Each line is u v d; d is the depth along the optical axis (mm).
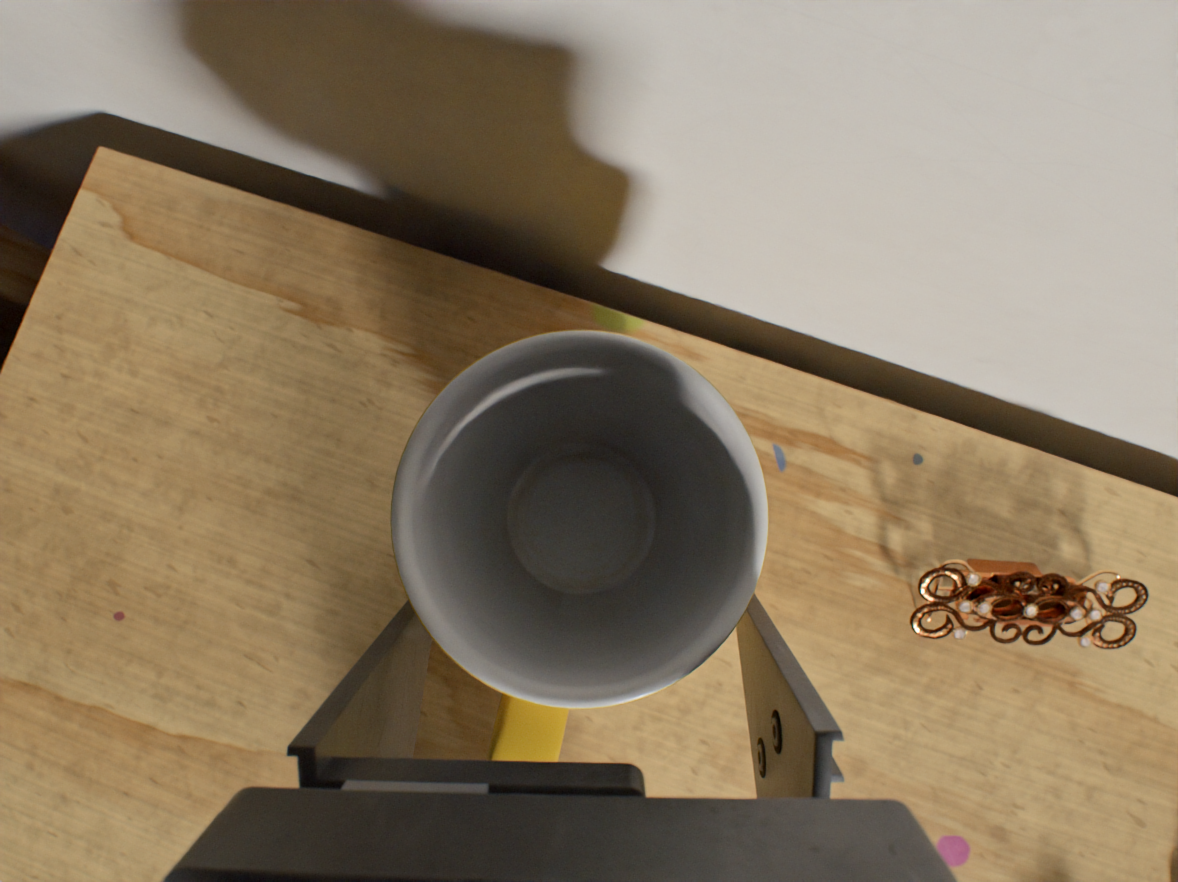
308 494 279
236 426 283
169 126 303
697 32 146
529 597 249
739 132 175
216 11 199
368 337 286
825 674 268
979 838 260
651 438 242
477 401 189
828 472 277
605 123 191
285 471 281
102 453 283
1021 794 262
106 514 280
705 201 215
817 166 178
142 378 286
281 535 278
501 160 233
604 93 178
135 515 280
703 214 223
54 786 268
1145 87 121
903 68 137
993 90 134
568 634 226
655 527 267
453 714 269
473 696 269
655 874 88
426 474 183
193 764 268
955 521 274
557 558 268
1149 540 272
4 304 1002
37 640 274
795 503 276
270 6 188
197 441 283
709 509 215
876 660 268
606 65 167
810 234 213
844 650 269
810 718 122
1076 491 274
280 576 276
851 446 278
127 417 284
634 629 218
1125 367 225
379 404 283
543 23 160
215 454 282
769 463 278
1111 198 151
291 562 276
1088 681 266
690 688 268
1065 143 141
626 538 268
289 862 90
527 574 264
